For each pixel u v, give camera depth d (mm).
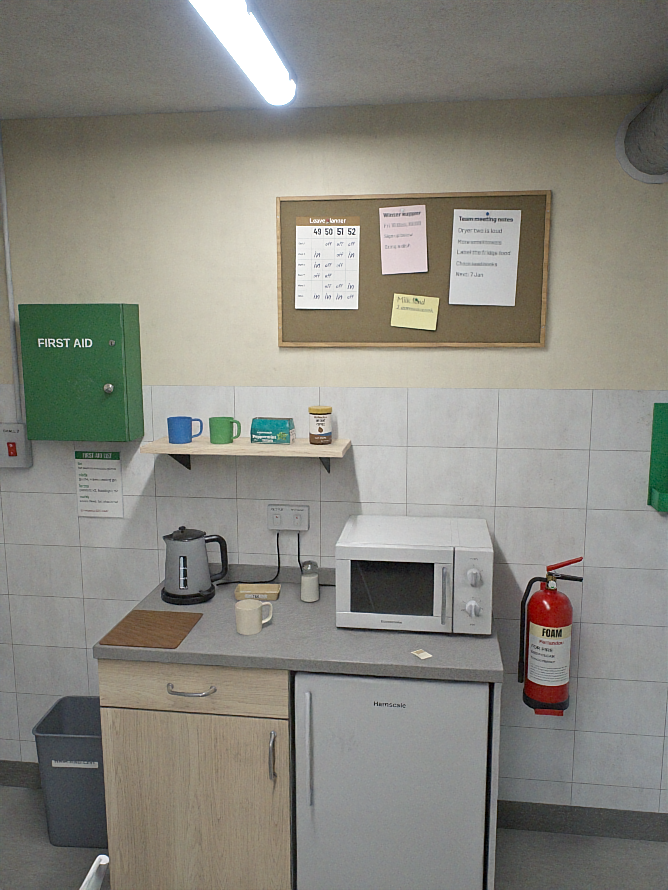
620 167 2301
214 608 2417
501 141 2335
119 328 2439
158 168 2490
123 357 2459
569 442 2456
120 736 2193
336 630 2242
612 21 1715
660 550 2473
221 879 2226
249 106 2383
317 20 1705
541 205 2339
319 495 2598
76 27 1743
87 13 1664
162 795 2207
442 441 2511
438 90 2223
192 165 2473
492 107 2322
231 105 2372
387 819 2119
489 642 2156
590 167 2312
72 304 2448
